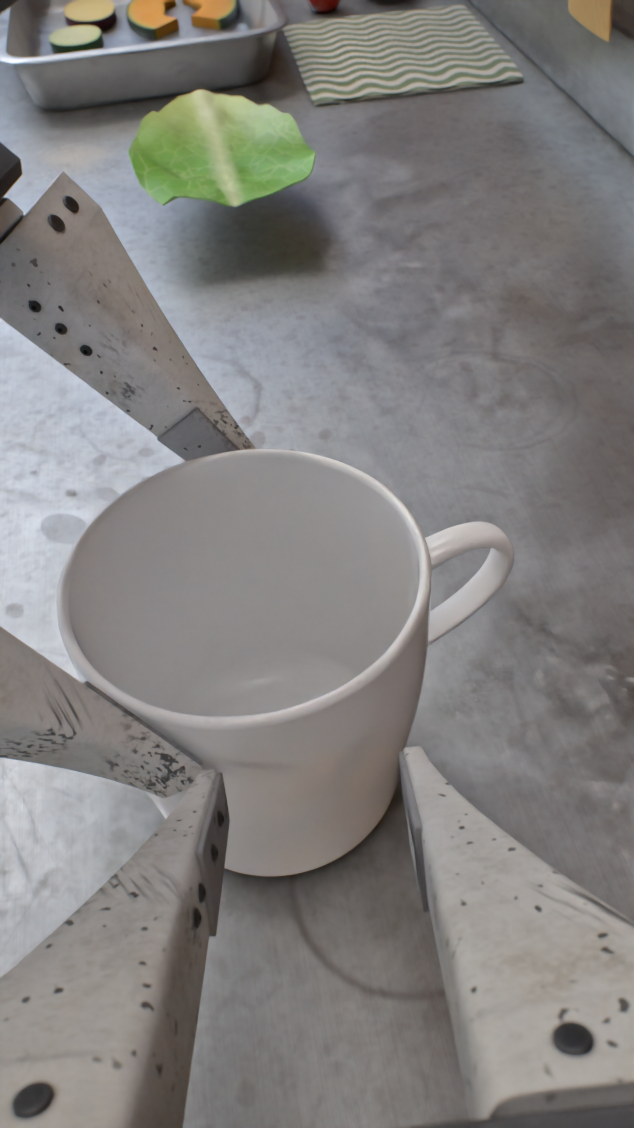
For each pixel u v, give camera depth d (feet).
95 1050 0.346
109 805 0.878
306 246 1.625
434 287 1.506
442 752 0.900
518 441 1.223
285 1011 0.741
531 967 0.365
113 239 0.754
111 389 0.767
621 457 1.190
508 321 1.425
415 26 2.388
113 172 1.884
